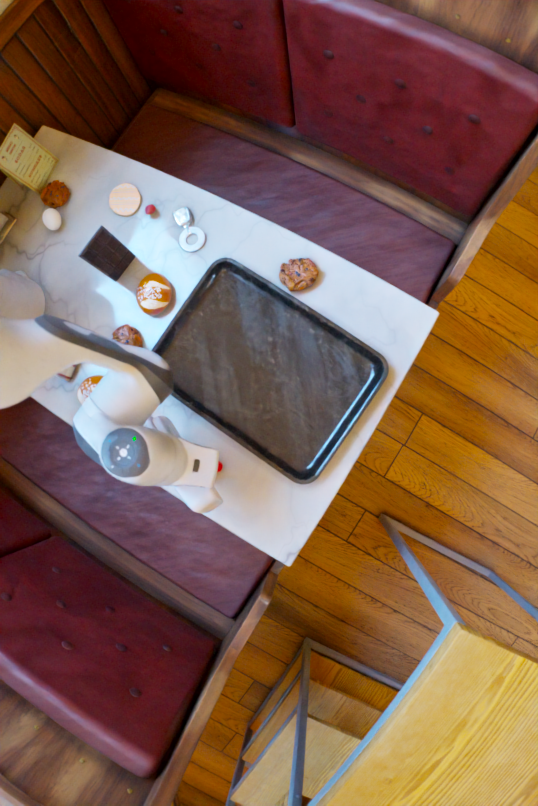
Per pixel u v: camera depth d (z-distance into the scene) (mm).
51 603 864
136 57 1083
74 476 1253
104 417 650
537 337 1569
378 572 1603
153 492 1223
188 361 940
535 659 634
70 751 599
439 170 947
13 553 948
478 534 1566
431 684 635
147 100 1322
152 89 1331
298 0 653
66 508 1259
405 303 898
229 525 920
